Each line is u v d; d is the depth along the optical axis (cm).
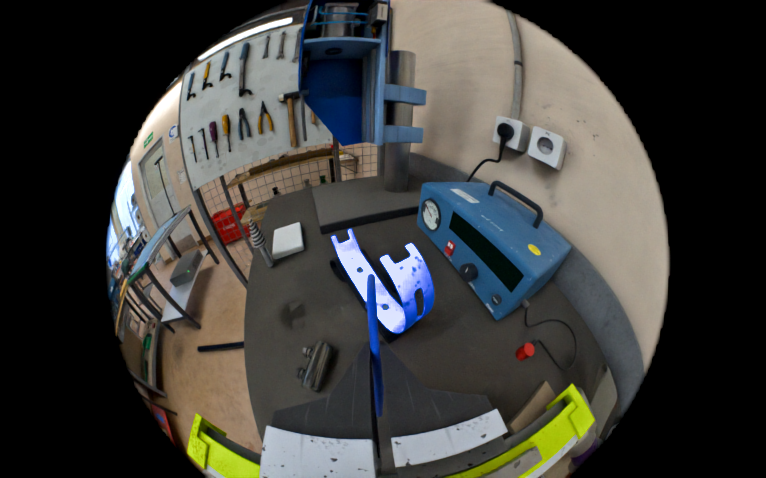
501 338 20.7
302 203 49.0
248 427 46.6
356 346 20.4
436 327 22.6
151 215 73.0
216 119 31.0
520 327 21.6
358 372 6.9
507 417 12.1
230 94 26.3
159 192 73.2
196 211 139.2
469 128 37.9
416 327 22.6
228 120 35.9
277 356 18.0
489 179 40.1
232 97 28.3
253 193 181.1
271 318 22.0
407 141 36.8
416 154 62.7
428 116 49.7
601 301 15.4
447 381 17.1
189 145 28.6
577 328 19.1
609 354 10.3
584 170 14.8
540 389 12.9
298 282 27.3
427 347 20.5
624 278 10.0
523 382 15.2
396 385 6.0
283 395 14.4
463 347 20.2
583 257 19.8
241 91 28.2
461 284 28.1
